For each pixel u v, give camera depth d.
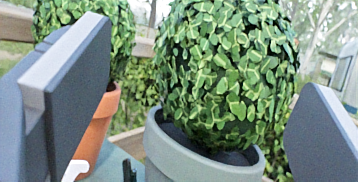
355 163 0.057
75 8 0.297
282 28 0.238
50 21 0.308
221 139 0.242
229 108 0.220
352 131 0.064
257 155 0.296
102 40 0.073
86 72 0.064
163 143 0.243
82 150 0.356
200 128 0.244
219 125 0.222
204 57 0.213
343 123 0.066
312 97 0.078
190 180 0.231
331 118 0.067
